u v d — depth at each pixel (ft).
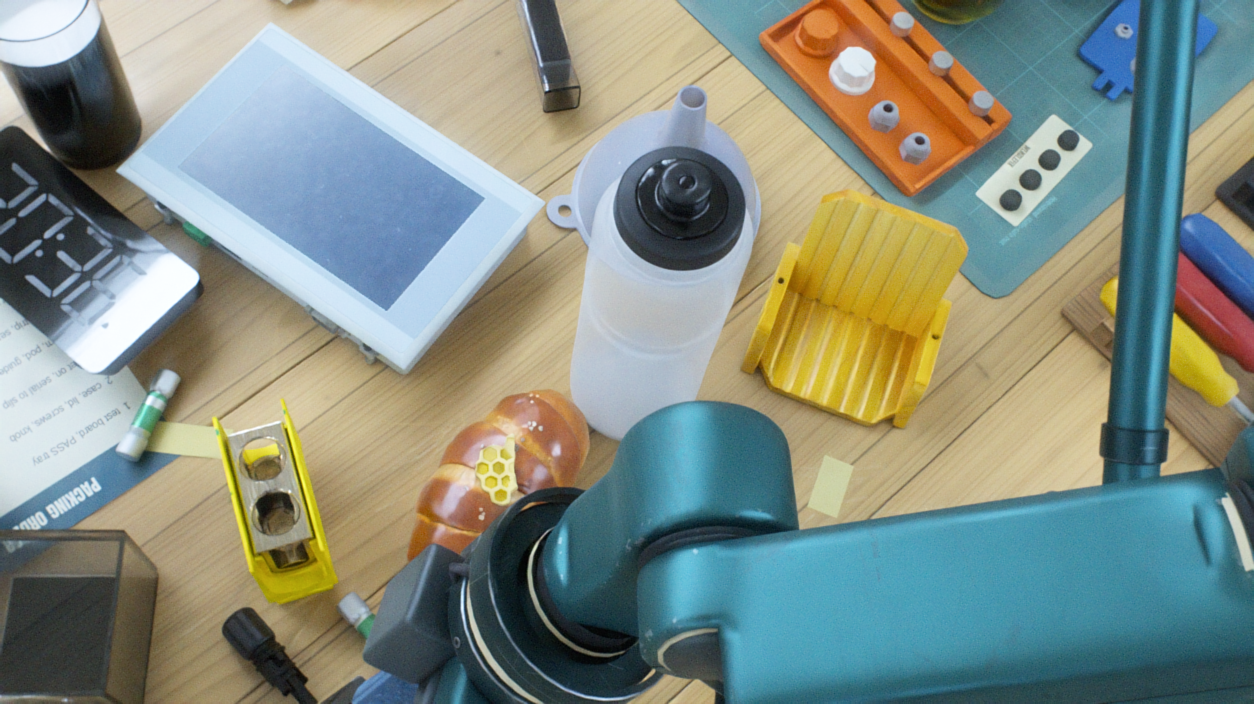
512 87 2.874
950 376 2.702
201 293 2.530
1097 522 1.054
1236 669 1.002
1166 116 2.022
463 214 2.596
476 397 2.580
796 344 2.665
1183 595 1.005
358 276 2.520
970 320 2.758
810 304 2.705
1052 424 2.682
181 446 2.480
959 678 1.014
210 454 2.479
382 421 2.542
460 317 2.645
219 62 2.825
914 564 1.071
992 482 2.618
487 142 2.812
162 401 2.476
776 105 2.924
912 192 2.825
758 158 2.864
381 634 1.406
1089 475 2.645
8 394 2.487
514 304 2.668
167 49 2.825
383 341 2.471
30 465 2.438
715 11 3.001
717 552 1.116
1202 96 3.043
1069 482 2.635
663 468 1.160
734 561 1.109
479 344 2.626
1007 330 2.757
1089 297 2.778
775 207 2.820
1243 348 2.645
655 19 2.984
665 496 1.143
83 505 2.418
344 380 2.567
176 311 2.493
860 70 2.892
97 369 2.409
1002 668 1.009
